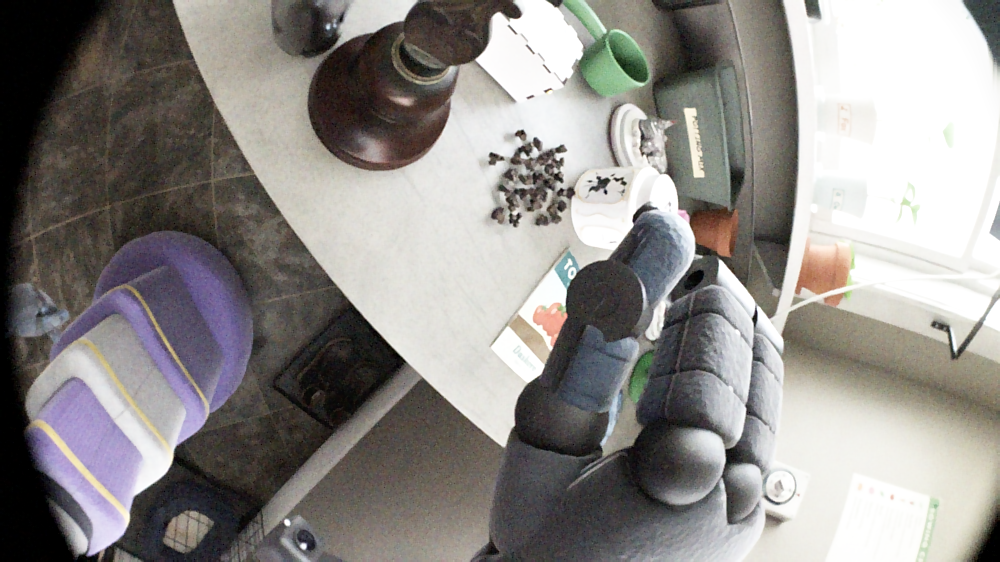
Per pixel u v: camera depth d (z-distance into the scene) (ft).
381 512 2.211
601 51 0.628
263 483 2.509
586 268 0.205
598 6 0.710
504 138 0.638
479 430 2.637
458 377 0.717
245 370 2.152
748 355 0.170
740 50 0.994
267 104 0.306
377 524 2.113
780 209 1.460
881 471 0.849
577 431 0.188
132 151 0.966
